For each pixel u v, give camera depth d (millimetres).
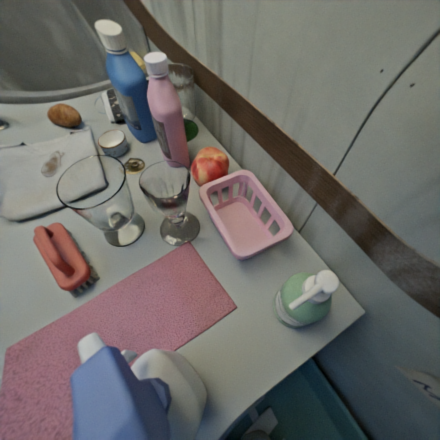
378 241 312
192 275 429
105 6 973
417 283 293
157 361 233
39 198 506
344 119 278
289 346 370
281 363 357
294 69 308
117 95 541
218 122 584
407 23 215
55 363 358
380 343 412
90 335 163
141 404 145
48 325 385
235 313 398
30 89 1130
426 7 209
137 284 421
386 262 315
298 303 258
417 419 456
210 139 628
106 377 144
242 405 329
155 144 618
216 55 453
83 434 134
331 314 395
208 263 445
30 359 363
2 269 440
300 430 698
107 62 488
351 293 419
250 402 331
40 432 330
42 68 1103
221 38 415
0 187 517
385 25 223
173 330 381
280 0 293
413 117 223
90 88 767
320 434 698
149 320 389
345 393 650
